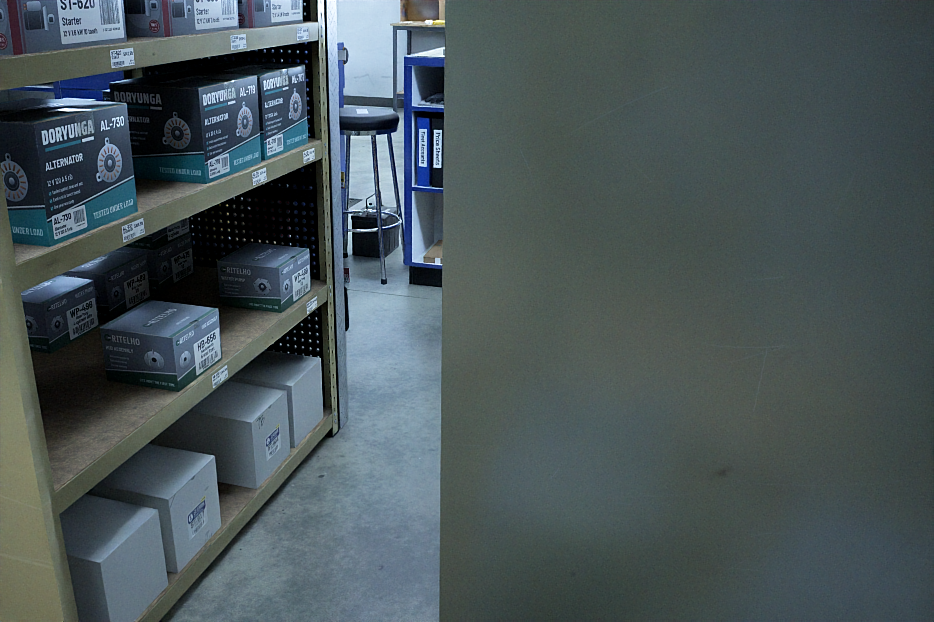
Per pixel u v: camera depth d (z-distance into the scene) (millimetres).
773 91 363
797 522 424
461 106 401
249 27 1979
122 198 1614
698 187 384
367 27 9104
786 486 420
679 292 402
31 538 144
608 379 426
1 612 153
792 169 371
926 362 382
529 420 445
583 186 398
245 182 2017
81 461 1597
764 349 400
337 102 2447
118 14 1541
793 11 351
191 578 1976
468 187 413
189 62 2528
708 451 425
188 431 2273
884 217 367
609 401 430
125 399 1833
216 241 2704
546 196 404
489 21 385
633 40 371
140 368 1879
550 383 435
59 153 1439
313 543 2195
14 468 139
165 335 1839
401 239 4272
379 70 9225
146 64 1612
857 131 359
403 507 2354
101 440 1671
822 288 384
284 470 2394
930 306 374
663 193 389
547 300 421
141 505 1902
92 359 2017
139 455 2040
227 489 2269
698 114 374
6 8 1295
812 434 408
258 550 2162
